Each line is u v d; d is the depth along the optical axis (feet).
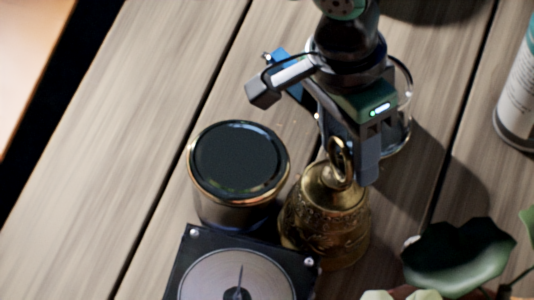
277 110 3.940
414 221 3.765
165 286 3.578
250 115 3.921
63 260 3.591
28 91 4.105
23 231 3.630
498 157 3.919
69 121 3.847
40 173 3.739
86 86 3.922
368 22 3.048
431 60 4.099
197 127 3.879
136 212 3.697
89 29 7.606
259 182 3.522
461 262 2.859
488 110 4.013
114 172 3.763
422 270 2.857
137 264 3.607
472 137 3.951
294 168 3.830
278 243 3.715
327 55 3.101
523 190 3.861
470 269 2.829
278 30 4.111
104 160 3.783
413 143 3.916
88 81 3.933
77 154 3.786
